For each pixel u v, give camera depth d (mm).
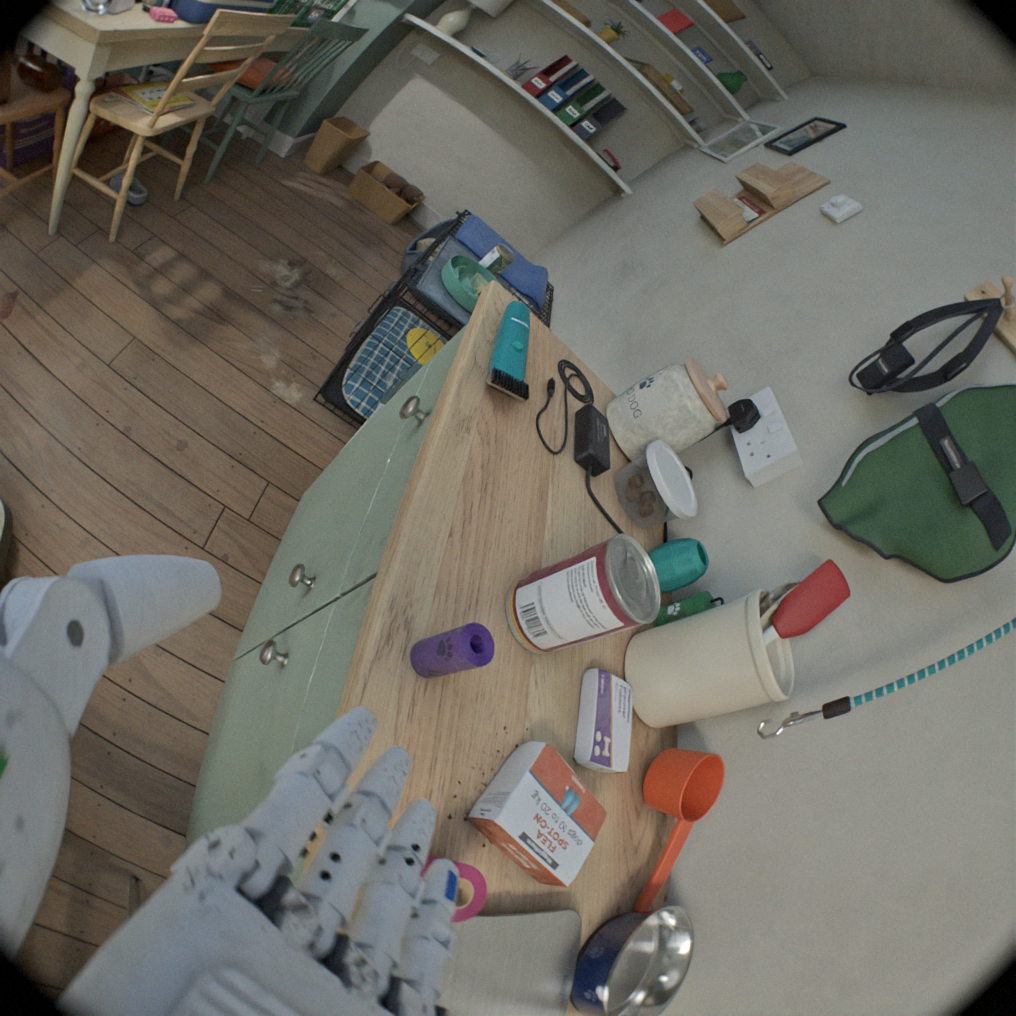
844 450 523
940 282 447
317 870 74
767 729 424
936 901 138
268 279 1404
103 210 887
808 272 727
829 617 438
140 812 552
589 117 1588
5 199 512
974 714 230
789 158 980
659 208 1494
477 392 500
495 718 337
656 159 1899
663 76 1383
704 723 490
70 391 759
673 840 356
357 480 685
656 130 1764
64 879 302
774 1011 164
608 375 1107
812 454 564
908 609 359
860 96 797
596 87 1605
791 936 230
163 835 562
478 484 439
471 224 1453
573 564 361
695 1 934
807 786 346
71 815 410
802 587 447
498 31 1394
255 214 1456
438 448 420
